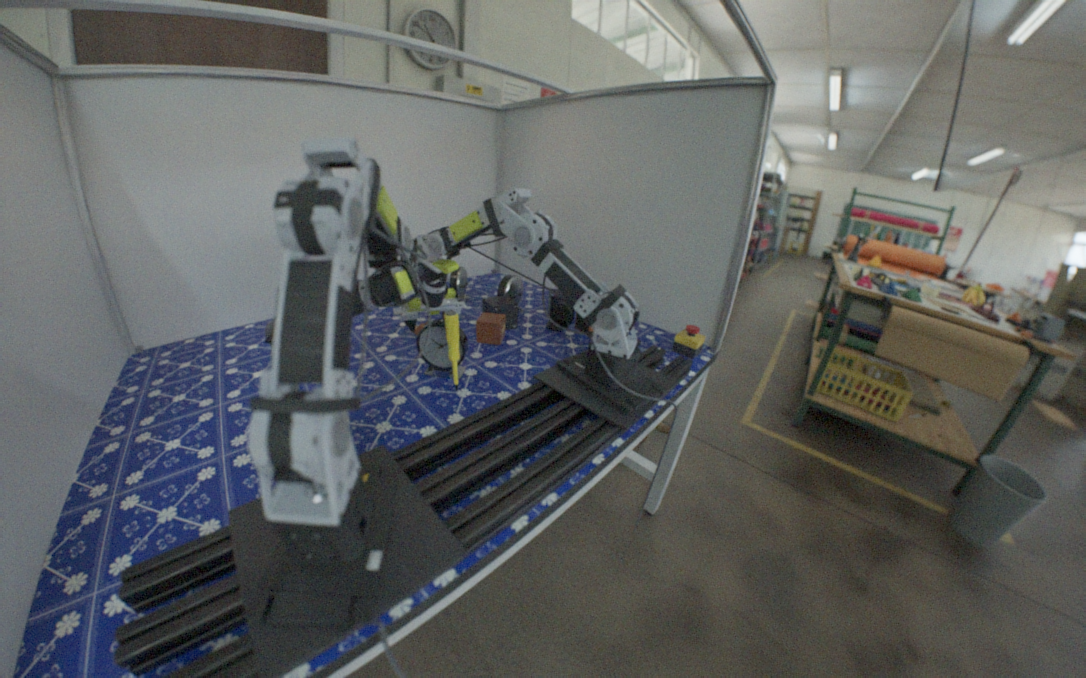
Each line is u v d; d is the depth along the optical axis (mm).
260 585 262
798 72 3215
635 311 632
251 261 900
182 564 268
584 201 1182
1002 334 940
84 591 228
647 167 980
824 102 3910
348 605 264
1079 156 2234
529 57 1625
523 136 1302
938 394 1679
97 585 239
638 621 873
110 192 583
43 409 325
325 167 372
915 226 2523
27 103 337
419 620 348
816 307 3383
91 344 517
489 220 660
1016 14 1098
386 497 388
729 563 1037
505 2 1401
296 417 259
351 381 335
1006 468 941
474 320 1072
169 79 592
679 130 876
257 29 830
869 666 647
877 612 786
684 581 988
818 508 1225
